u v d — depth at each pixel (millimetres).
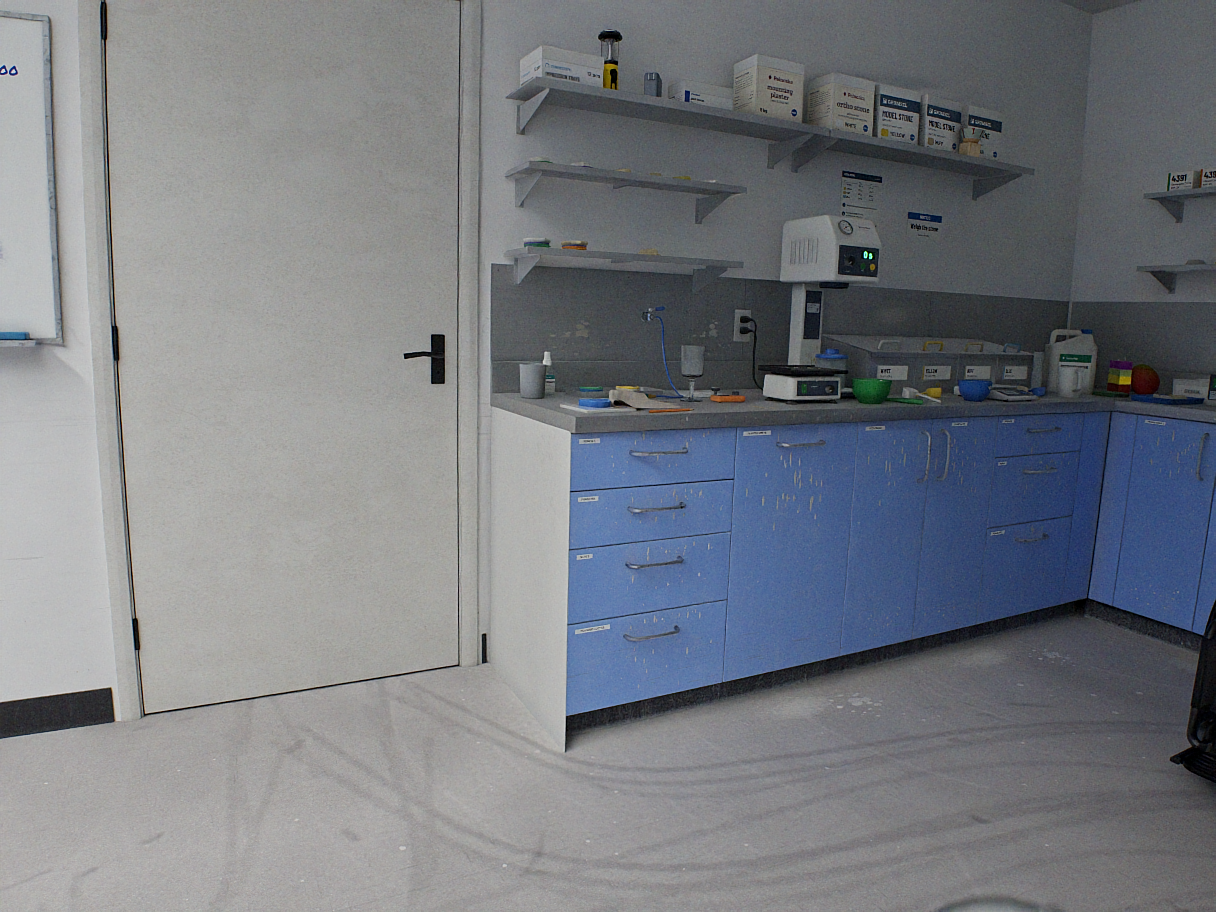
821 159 2963
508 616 2453
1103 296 3603
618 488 2064
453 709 2324
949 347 3079
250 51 2072
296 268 2210
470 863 1654
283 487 2283
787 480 2308
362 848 1688
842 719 2320
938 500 2614
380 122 2250
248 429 2217
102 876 1550
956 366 2986
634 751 2123
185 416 2139
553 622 2130
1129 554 2950
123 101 1960
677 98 2503
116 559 2098
